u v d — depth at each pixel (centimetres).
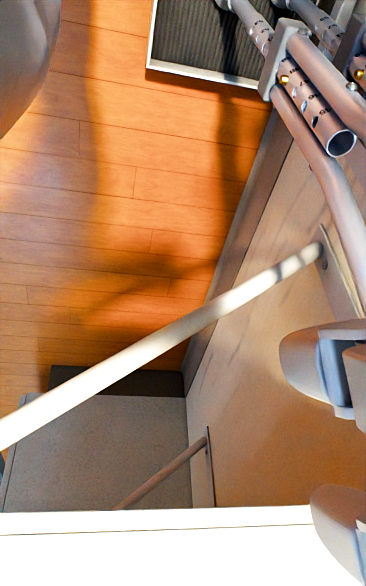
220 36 60.1
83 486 110.1
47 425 118.8
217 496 91.4
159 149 77.7
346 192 29.0
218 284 104.4
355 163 48.2
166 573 23.1
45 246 93.8
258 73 64.5
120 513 24.6
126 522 24.4
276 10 58.1
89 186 82.7
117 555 23.2
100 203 86.0
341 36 40.6
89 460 114.9
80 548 23.1
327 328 11.5
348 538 12.1
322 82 30.8
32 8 13.9
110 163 79.2
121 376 36.2
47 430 117.8
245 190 85.8
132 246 95.8
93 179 81.6
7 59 11.0
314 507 14.0
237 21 58.8
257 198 80.9
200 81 68.9
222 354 97.1
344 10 51.2
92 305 110.8
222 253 99.3
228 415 88.7
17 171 79.0
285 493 59.4
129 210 88.0
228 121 74.5
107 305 111.3
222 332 98.7
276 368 66.4
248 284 45.9
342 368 11.6
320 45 55.6
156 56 61.5
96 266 99.9
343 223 28.1
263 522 26.0
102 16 60.8
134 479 114.1
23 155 76.6
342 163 51.8
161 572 23.1
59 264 98.4
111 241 94.2
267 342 71.0
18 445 113.5
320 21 44.2
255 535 25.4
